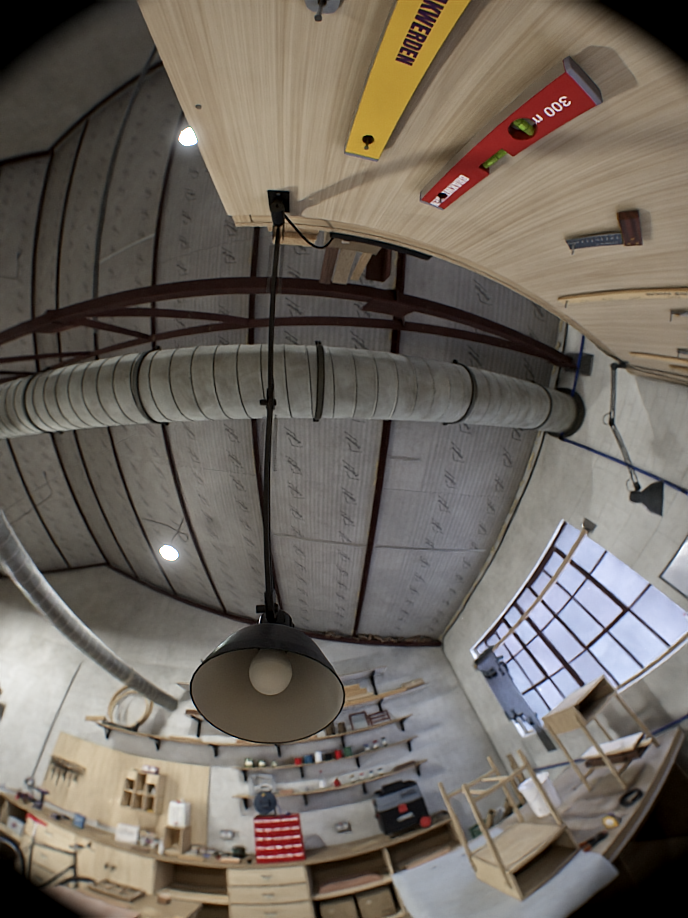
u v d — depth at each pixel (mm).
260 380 872
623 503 1057
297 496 2402
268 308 1699
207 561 3071
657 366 557
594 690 759
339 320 1579
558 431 1571
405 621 3175
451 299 1538
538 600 1687
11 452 1995
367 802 1143
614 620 969
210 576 3230
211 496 2537
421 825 729
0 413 495
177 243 1433
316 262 1520
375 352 1037
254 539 2729
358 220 356
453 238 370
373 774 1428
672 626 530
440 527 2389
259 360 862
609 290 313
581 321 559
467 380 1101
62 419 684
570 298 433
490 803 882
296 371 900
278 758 1593
